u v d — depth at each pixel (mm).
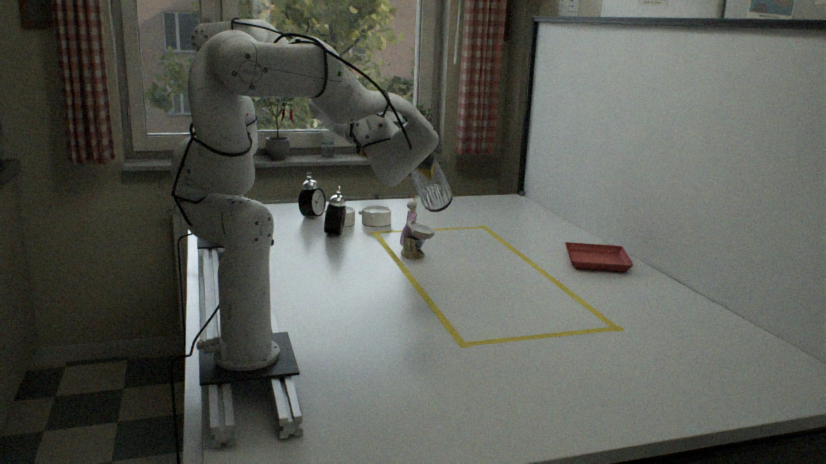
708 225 1812
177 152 1205
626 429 1214
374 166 1297
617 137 2186
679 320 1679
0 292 2396
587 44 2324
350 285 1822
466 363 1428
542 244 2222
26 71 2609
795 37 1516
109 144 2677
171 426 2542
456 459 1113
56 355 2954
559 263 2050
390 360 1429
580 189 2418
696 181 1847
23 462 2309
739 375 1420
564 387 1348
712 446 1239
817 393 1359
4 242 2483
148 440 2454
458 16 2903
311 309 1663
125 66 2798
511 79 3155
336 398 1279
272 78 1059
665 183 1971
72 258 2862
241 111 1149
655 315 1703
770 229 1613
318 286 1807
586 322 1648
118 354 3035
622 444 1170
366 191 3167
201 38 1766
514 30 3098
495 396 1306
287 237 2196
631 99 2105
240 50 1030
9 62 2583
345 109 1194
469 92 3006
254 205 1217
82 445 2411
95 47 2473
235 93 1148
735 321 1685
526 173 2815
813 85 1478
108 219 2859
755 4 1750
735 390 1360
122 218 2875
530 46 2683
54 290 2878
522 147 2792
